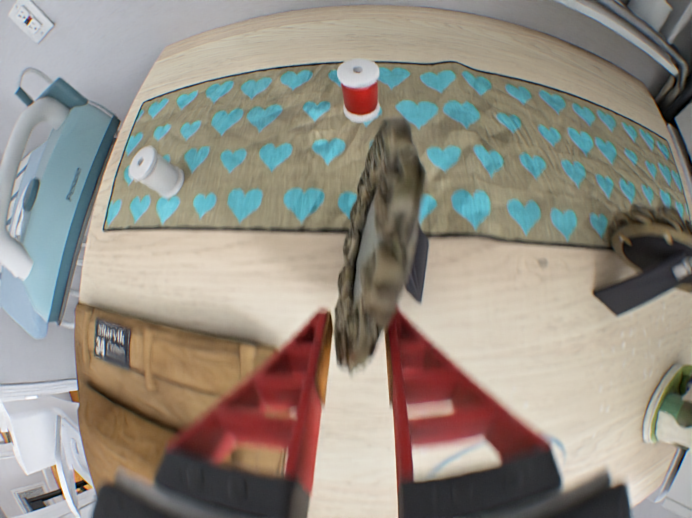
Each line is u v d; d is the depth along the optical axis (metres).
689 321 0.122
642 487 0.087
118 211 0.212
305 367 0.092
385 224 0.066
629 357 0.136
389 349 0.085
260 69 0.223
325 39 0.224
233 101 0.218
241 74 0.225
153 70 0.257
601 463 0.118
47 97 0.153
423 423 0.058
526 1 0.175
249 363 0.153
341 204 0.186
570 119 0.180
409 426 0.059
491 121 0.186
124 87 0.334
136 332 0.165
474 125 0.181
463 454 0.145
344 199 0.186
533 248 0.166
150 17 0.211
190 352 0.158
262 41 0.235
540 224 0.168
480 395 0.062
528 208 0.171
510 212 0.172
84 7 0.138
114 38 0.221
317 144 0.196
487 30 0.211
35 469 0.411
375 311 0.065
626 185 0.161
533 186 0.173
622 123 0.173
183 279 0.190
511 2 0.185
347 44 0.220
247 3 0.229
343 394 0.163
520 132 0.182
